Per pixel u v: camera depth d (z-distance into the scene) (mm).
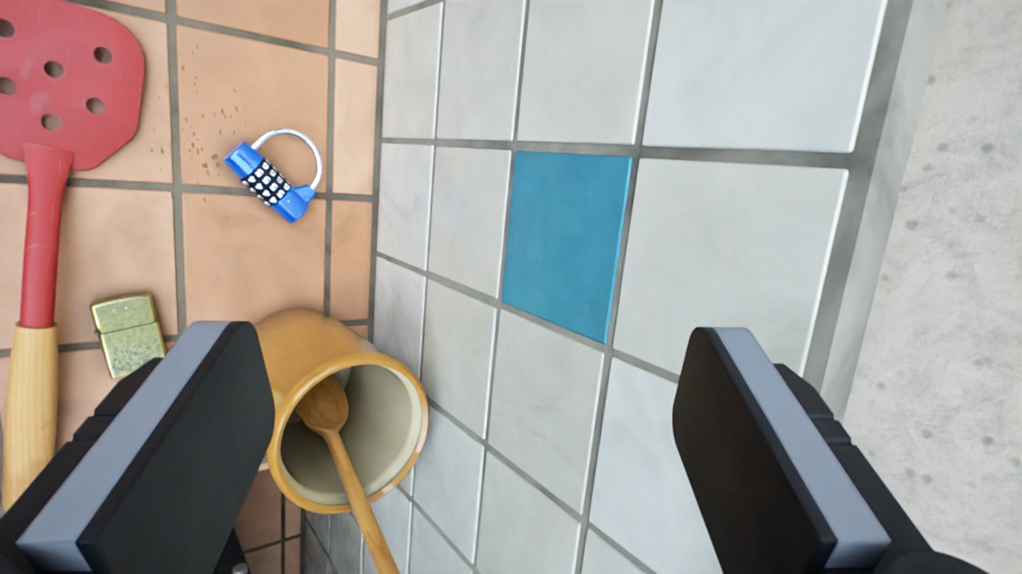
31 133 352
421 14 420
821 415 71
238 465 77
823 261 202
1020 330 182
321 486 403
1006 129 181
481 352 383
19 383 359
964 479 196
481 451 391
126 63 368
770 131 214
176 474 61
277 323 448
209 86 408
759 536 63
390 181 480
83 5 357
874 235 202
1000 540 189
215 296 444
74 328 394
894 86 183
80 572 50
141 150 392
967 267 192
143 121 389
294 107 446
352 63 464
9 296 369
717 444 74
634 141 268
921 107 199
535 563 350
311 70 446
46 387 369
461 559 424
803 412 65
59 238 360
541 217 324
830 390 211
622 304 279
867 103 188
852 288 201
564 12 299
